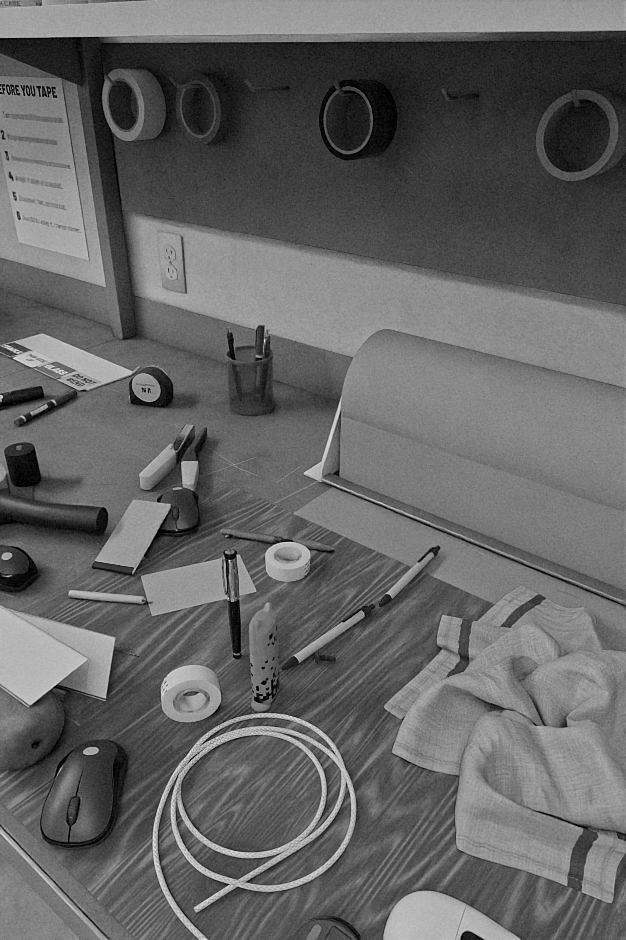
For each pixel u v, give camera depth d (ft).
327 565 2.952
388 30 2.185
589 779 1.976
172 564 2.959
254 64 3.703
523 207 3.137
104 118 4.565
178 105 3.963
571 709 2.213
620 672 2.213
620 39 2.737
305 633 2.611
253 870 1.861
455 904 1.676
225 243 4.438
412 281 3.721
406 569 2.930
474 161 3.191
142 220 4.829
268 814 1.996
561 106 2.709
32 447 3.446
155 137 4.343
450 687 2.194
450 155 3.249
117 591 2.813
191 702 2.275
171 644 2.564
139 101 4.026
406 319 3.836
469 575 2.903
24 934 4.538
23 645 2.236
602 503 2.692
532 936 1.723
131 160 4.552
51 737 2.075
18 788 2.067
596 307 3.190
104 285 5.379
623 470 2.605
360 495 3.375
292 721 2.271
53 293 5.791
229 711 2.305
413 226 3.505
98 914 1.772
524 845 1.901
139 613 2.704
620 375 3.243
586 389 2.795
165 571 2.916
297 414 4.173
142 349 5.068
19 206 5.647
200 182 4.260
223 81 3.867
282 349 4.448
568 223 3.046
